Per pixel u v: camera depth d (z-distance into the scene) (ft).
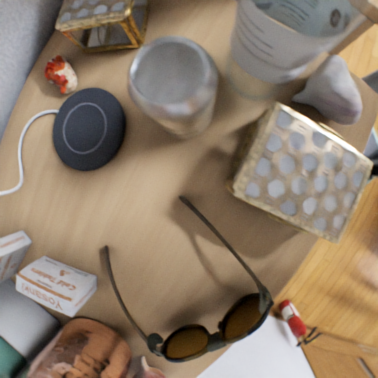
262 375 1.872
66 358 0.501
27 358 0.511
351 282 3.441
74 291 0.596
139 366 0.775
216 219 0.680
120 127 0.641
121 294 0.736
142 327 0.745
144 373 0.674
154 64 0.326
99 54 0.658
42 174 0.717
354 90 0.447
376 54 2.946
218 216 0.678
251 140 0.632
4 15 0.434
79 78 0.671
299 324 2.789
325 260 3.448
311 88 0.533
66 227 0.728
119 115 0.638
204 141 0.660
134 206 0.697
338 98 0.470
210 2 0.608
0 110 0.674
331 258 3.435
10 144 0.720
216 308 0.711
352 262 3.405
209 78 0.318
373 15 0.528
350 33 0.716
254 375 1.841
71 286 0.616
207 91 0.330
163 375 0.696
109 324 0.758
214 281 0.701
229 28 0.615
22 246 0.687
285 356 2.374
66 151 0.662
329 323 3.562
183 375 0.762
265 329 2.943
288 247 0.670
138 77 0.330
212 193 0.673
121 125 0.642
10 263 0.663
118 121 0.639
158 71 0.327
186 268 0.703
